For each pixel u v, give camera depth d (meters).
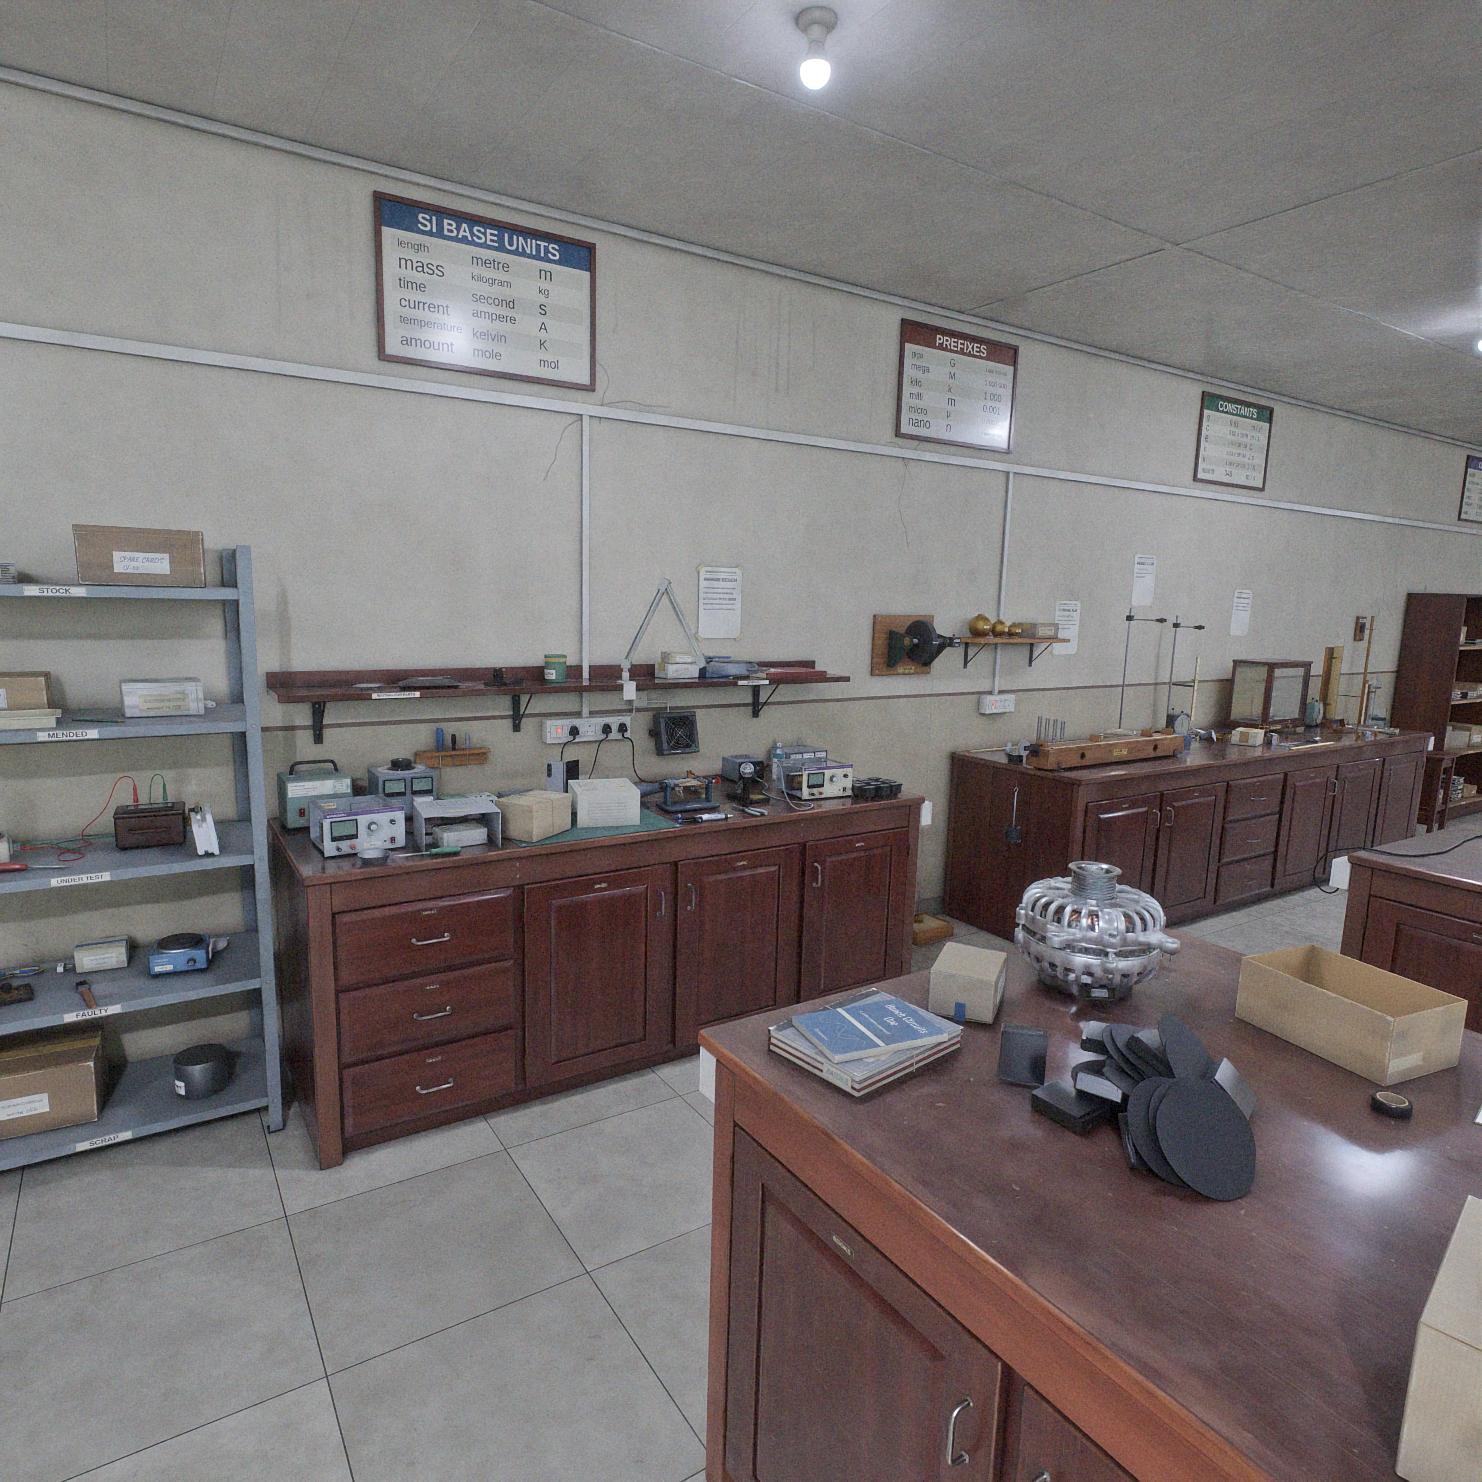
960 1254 1.155
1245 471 5.920
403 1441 1.844
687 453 3.791
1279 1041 1.697
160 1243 2.374
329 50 2.382
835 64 2.385
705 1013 3.325
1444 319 4.339
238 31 2.310
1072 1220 1.192
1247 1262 1.124
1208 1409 0.917
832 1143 1.362
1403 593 7.343
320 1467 1.786
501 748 3.553
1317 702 6.277
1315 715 6.241
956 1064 1.582
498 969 2.874
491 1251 2.377
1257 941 4.718
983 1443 1.150
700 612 3.927
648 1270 2.325
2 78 2.502
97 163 2.652
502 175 3.081
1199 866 4.846
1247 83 2.421
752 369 3.896
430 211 3.133
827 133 2.743
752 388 3.909
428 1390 1.963
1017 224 3.371
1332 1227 1.192
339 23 2.266
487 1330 2.125
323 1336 2.096
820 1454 1.447
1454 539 7.688
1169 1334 1.010
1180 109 2.558
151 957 2.739
